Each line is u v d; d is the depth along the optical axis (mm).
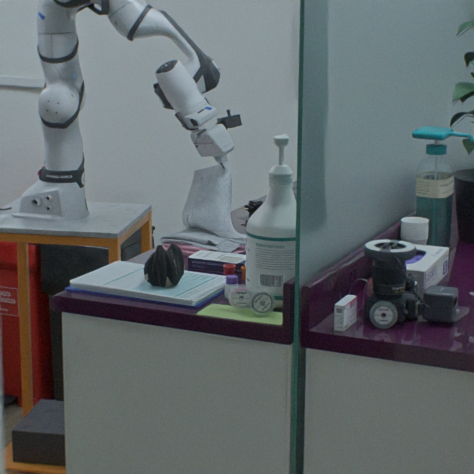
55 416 4013
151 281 3107
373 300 2935
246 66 4595
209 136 3496
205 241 3478
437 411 2795
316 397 2906
